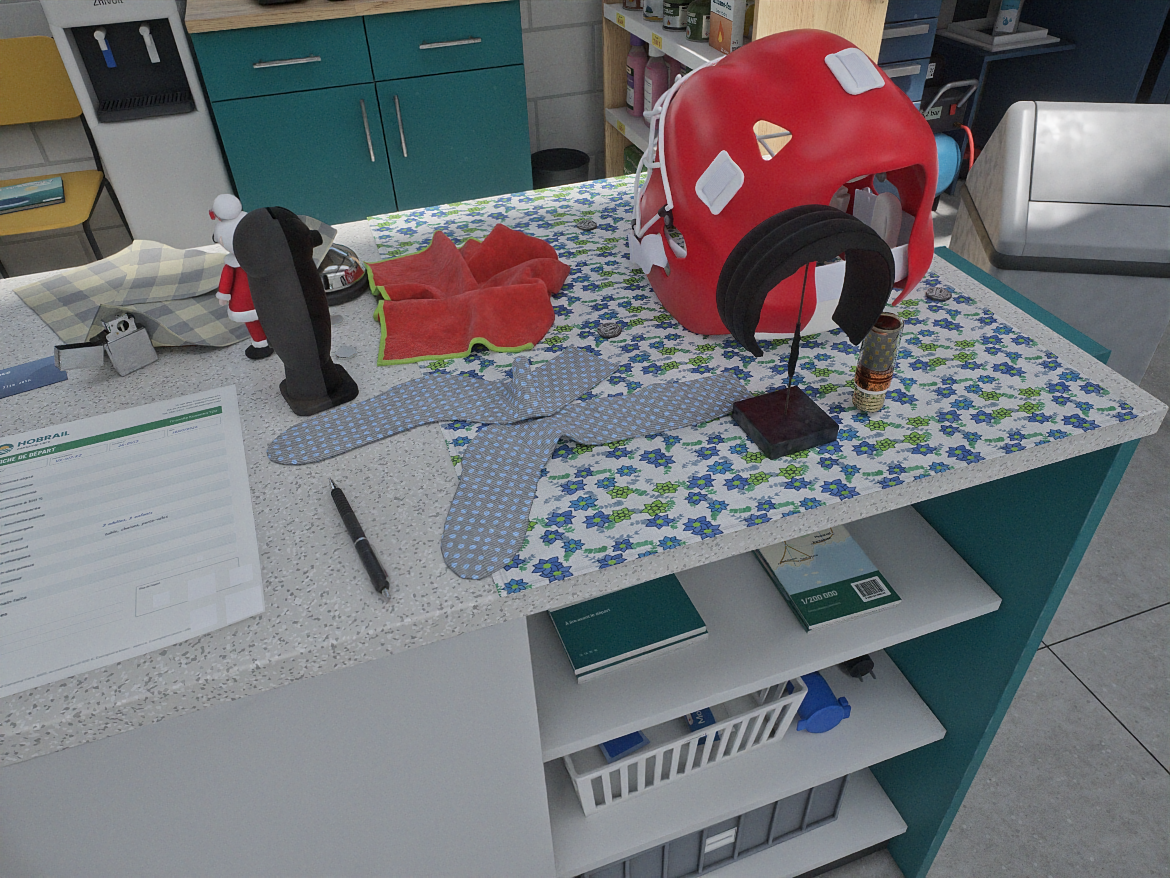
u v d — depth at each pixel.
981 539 0.945
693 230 0.739
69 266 2.782
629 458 0.673
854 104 0.657
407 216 1.057
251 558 0.596
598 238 0.992
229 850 0.690
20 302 0.909
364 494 0.649
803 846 1.233
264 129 2.302
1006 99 3.458
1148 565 1.783
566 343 0.811
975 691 1.020
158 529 0.623
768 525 0.619
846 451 0.672
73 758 0.570
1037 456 0.685
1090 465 0.776
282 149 2.347
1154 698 1.532
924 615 0.918
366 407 0.734
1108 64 2.995
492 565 0.582
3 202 2.319
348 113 2.350
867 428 0.695
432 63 2.346
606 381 0.759
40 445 0.708
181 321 0.863
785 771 1.057
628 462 0.669
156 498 0.651
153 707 0.519
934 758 1.141
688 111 0.746
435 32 2.302
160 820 0.639
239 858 0.701
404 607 0.560
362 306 0.881
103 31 2.198
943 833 1.187
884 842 1.316
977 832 1.350
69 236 2.730
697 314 0.786
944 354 0.778
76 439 0.713
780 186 0.670
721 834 1.145
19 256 2.714
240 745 0.619
